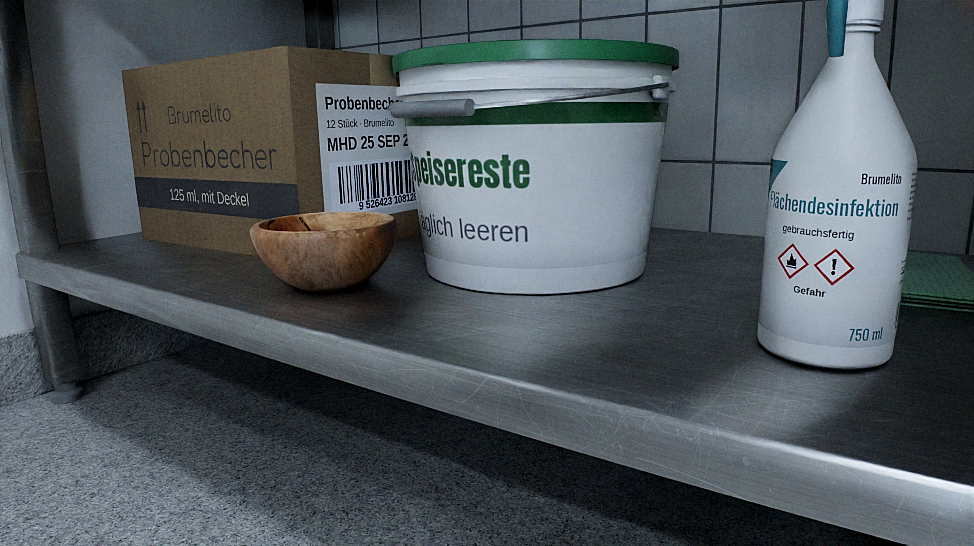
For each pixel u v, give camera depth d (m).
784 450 0.304
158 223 0.889
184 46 1.039
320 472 0.701
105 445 0.761
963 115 0.702
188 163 0.817
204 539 0.584
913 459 0.286
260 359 1.045
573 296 0.573
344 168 0.762
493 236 0.567
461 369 0.414
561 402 0.373
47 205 0.828
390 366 0.449
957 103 0.703
